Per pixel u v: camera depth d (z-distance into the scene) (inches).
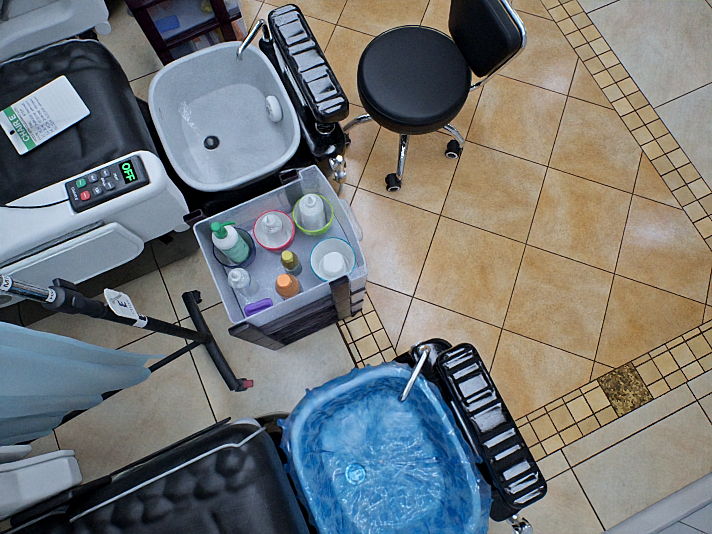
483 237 69.53
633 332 66.10
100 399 55.55
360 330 66.07
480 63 57.08
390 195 71.16
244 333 42.35
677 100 75.35
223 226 40.69
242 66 63.29
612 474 61.48
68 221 37.87
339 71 76.53
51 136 47.10
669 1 80.13
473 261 68.61
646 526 56.51
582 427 62.92
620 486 61.12
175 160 56.68
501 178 71.90
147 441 62.34
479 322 66.39
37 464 36.35
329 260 47.78
